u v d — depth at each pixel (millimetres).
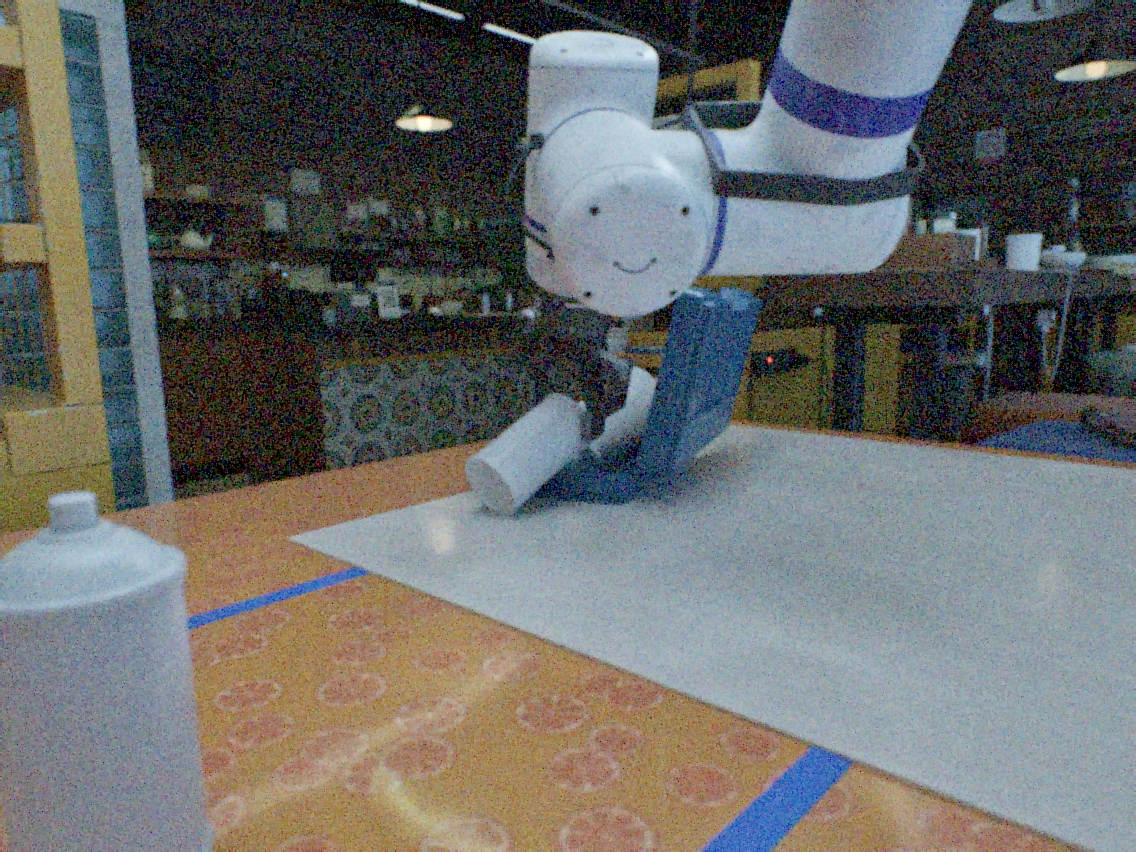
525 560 643
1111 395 2533
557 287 685
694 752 377
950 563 619
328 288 5631
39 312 1478
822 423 2358
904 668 450
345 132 5613
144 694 275
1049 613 522
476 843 317
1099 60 2897
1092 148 4551
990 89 4845
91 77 1503
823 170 506
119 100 1543
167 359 4289
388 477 960
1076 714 399
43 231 861
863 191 516
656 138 530
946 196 5087
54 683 258
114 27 1524
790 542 677
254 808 341
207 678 458
